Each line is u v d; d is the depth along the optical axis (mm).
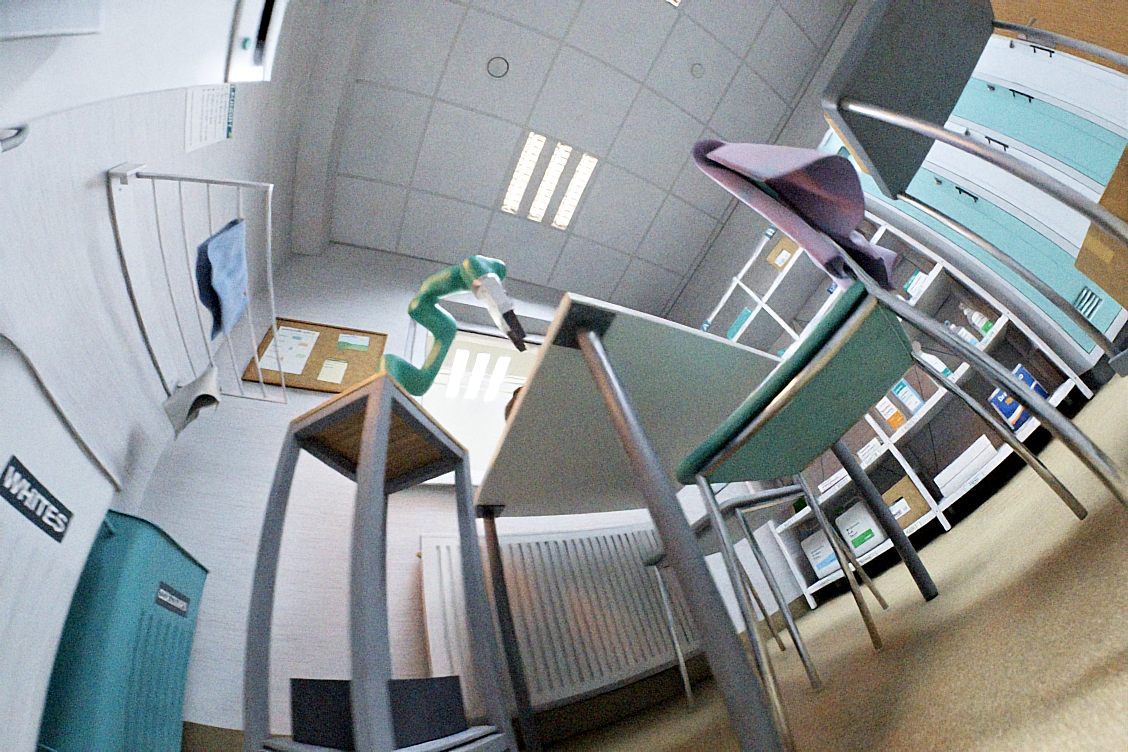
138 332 558
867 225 1638
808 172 412
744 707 212
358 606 326
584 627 930
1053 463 431
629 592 1089
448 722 374
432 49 1396
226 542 679
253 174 1022
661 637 991
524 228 2388
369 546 386
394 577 891
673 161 2262
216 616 529
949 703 148
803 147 2026
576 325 599
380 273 1994
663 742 480
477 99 1685
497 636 816
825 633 770
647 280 2992
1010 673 111
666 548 341
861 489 668
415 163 1851
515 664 693
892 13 300
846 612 866
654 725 620
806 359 366
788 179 461
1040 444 683
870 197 1247
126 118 290
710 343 732
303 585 734
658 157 2220
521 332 778
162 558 361
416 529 1039
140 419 590
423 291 969
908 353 427
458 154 1897
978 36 287
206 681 398
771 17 1504
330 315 1547
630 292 3040
